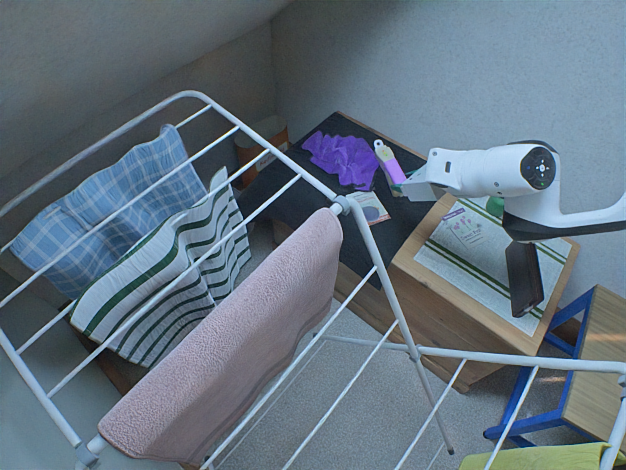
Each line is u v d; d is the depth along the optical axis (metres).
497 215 1.016
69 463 0.486
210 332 0.421
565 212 1.008
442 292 0.897
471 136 1.070
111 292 0.449
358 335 1.340
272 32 1.339
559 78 0.794
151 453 0.412
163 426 0.393
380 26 1.030
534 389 1.217
